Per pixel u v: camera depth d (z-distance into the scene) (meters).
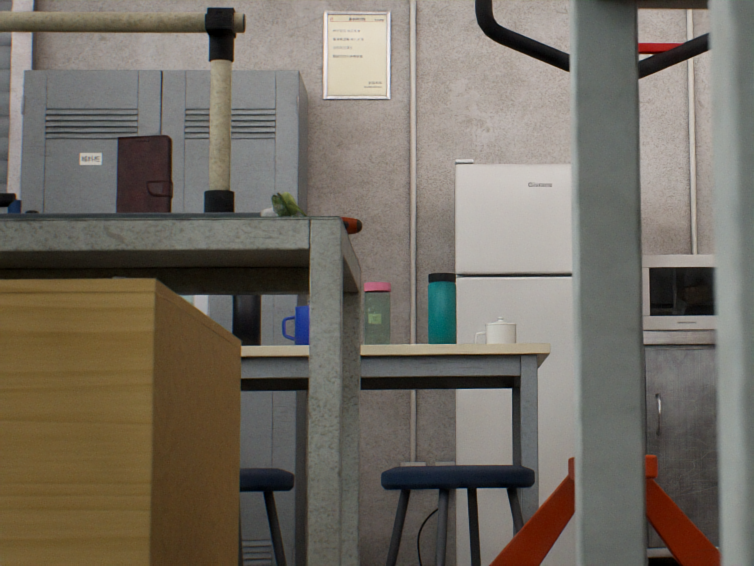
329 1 7.246
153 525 1.398
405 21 7.257
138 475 1.391
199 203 6.635
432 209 7.166
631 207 1.223
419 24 7.260
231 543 1.907
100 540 1.383
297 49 7.211
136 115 6.665
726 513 0.568
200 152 6.660
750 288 0.553
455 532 6.790
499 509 6.371
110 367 1.400
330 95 7.192
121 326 1.405
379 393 7.058
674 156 7.264
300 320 4.785
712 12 0.595
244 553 6.488
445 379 5.381
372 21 7.244
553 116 7.250
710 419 6.552
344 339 3.113
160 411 1.433
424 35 7.255
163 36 7.179
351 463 3.087
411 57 7.220
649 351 6.568
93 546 1.382
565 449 6.415
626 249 1.219
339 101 7.196
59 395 1.394
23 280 1.404
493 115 7.233
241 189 6.653
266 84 6.710
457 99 7.231
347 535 3.071
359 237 7.131
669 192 7.244
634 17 1.240
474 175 6.520
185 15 2.730
